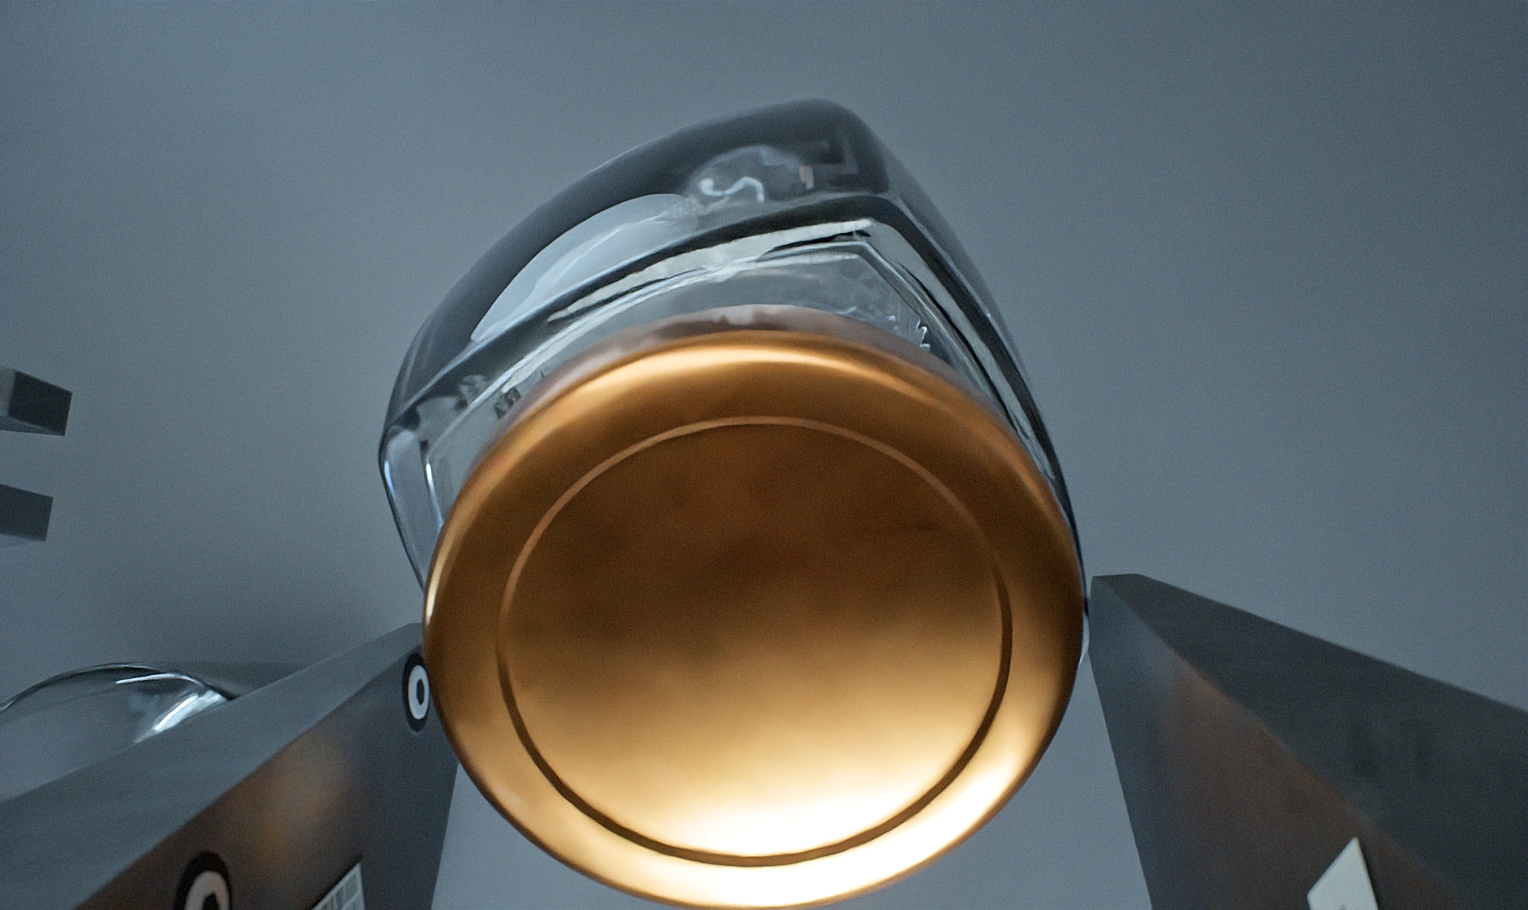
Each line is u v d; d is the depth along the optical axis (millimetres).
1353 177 353
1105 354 348
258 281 364
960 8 367
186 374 360
